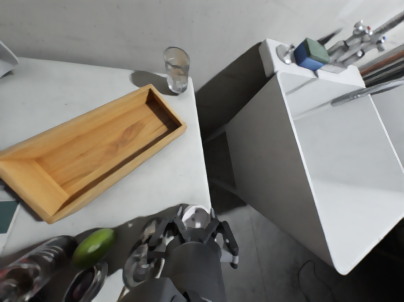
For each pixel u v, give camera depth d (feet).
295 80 0.962
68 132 0.614
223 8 0.664
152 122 0.850
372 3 0.753
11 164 0.513
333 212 1.092
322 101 1.541
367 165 1.367
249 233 3.422
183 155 0.908
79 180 0.649
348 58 1.013
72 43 0.725
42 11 0.571
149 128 0.834
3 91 0.650
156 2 0.599
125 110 0.780
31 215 0.586
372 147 1.320
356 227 0.882
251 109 1.117
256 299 3.086
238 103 1.959
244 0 0.643
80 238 0.625
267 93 0.896
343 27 0.887
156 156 0.841
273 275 3.386
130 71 0.913
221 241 3.111
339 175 1.608
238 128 1.413
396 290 5.101
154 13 0.641
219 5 0.648
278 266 3.499
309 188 0.671
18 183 0.486
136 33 0.723
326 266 4.104
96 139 0.716
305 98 1.355
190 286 0.246
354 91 1.377
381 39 0.860
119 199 0.717
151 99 0.883
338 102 1.477
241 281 3.060
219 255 0.409
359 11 0.790
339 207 1.155
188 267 0.287
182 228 0.511
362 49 0.950
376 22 0.887
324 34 0.922
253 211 3.622
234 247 0.436
